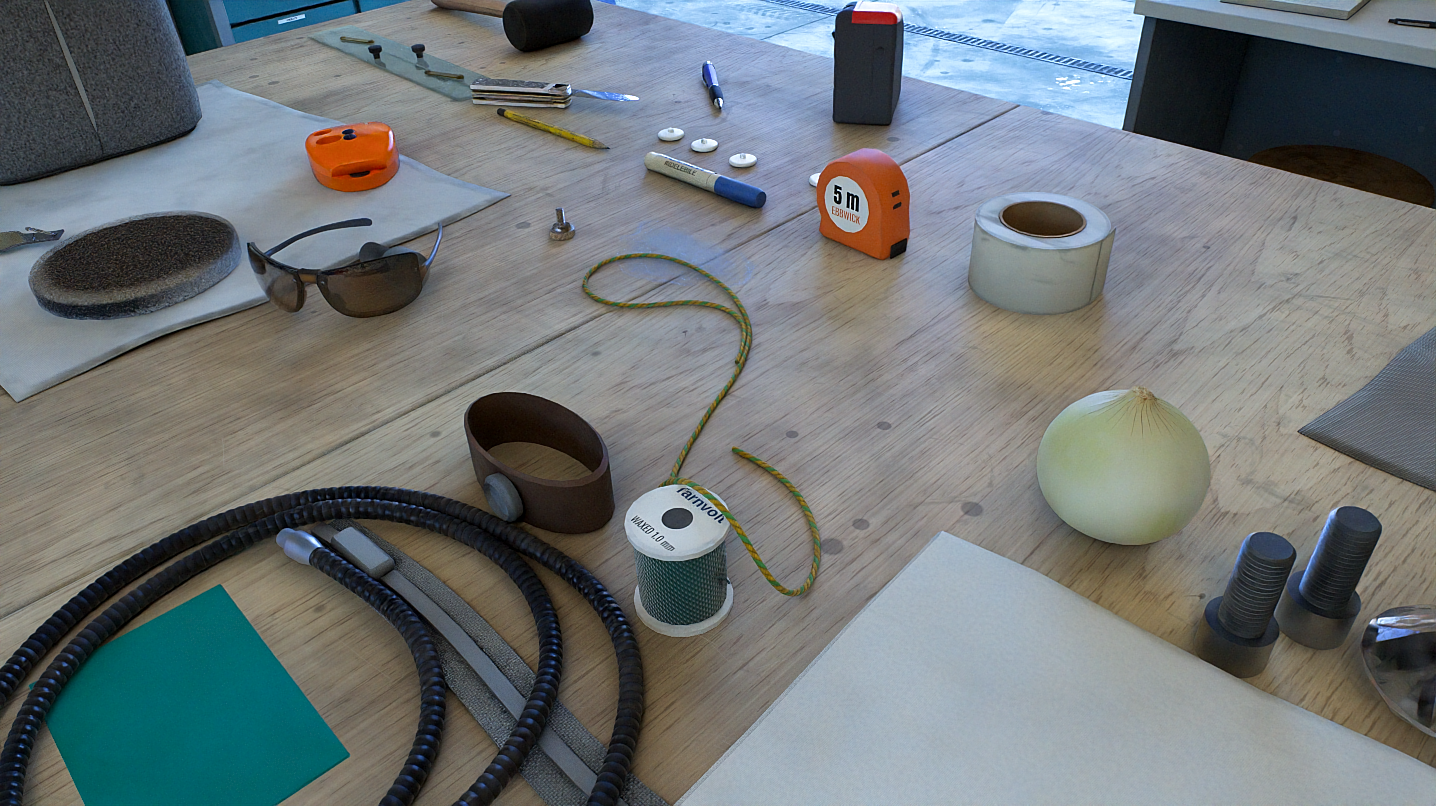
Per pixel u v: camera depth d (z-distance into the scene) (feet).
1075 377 2.044
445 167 3.072
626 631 1.501
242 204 2.894
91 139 3.127
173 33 3.228
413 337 2.271
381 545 1.710
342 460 1.917
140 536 1.764
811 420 1.962
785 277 2.428
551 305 2.363
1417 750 1.321
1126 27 13.889
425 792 1.332
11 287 2.536
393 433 1.981
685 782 1.330
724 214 2.725
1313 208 2.622
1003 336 2.179
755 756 1.295
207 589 1.652
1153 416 1.522
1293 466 1.795
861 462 1.852
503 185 2.943
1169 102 6.687
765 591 1.601
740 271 2.461
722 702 1.431
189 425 2.030
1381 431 1.857
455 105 3.526
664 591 1.493
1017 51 13.183
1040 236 2.192
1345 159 6.288
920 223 2.635
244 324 2.349
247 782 1.348
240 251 2.625
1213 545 1.644
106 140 3.162
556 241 2.633
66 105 3.027
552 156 3.108
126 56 3.092
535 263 2.538
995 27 14.106
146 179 3.088
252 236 2.727
